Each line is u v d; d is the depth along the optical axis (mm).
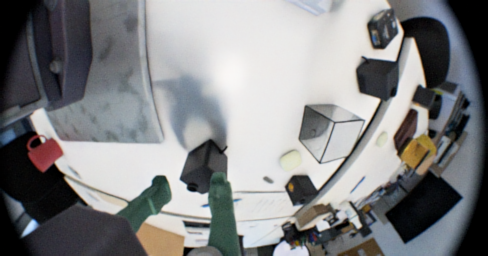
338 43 134
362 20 105
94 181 247
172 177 251
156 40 114
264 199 332
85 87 103
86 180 244
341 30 121
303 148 245
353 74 163
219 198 87
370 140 235
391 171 491
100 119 139
